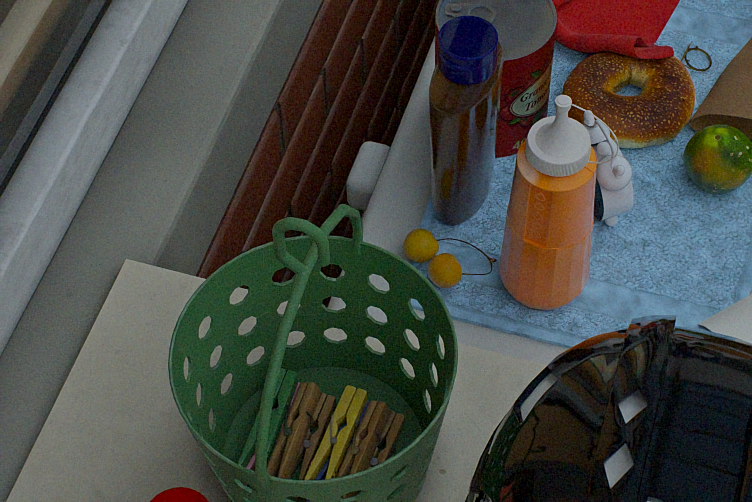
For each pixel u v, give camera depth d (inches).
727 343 32.05
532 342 42.86
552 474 29.75
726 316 42.65
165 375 39.78
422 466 35.54
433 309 35.53
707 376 30.66
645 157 46.34
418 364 37.47
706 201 45.33
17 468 38.85
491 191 45.73
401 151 46.92
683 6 49.89
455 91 40.67
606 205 43.48
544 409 30.92
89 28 43.37
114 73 43.54
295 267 31.50
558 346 42.76
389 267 36.12
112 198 43.74
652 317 32.95
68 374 40.41
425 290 35.53
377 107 68.85
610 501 28.78
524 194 39.48
